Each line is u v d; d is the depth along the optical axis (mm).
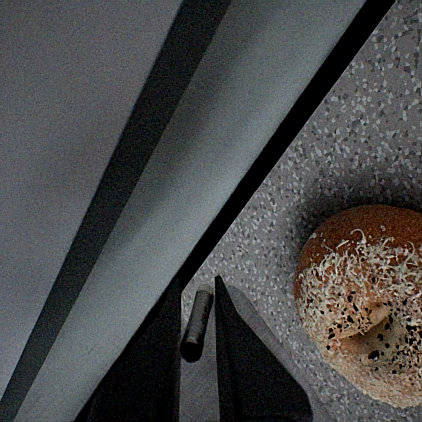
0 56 70
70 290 185
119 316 334
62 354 259
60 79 86
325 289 288
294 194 328
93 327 280
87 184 129
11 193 99
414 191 283
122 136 125
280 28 177
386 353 287
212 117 183
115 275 233
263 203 343
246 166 344
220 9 121
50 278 157
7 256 118
